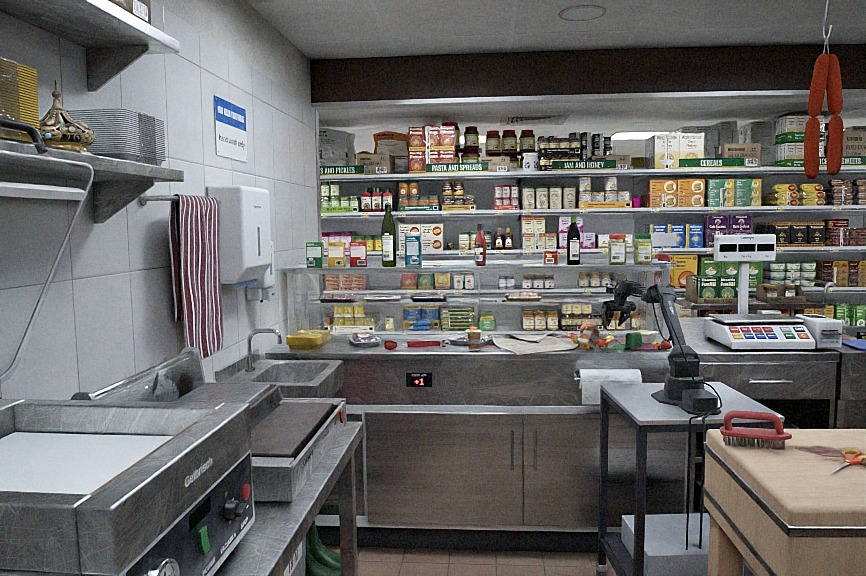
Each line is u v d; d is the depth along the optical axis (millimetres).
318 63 3577
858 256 5392
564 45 3372
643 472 2031
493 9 2790
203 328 1988
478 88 3516
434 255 5239
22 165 1139
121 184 1556
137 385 1596
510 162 5798
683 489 2660
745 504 1445
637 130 6553
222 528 975
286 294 3116
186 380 1736
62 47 1450
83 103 1531
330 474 1395
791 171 4944
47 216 1402
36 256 1366
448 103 3557
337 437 1636
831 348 2648
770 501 1314
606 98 3463
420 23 2973
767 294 4634
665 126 6290
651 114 5577
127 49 1525
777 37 3230
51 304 1414
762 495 1354
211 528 936
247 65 2612
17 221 1308
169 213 1855
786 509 1243
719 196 5026
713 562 1692
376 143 5795
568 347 2748
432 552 2824
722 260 2877
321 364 2633
